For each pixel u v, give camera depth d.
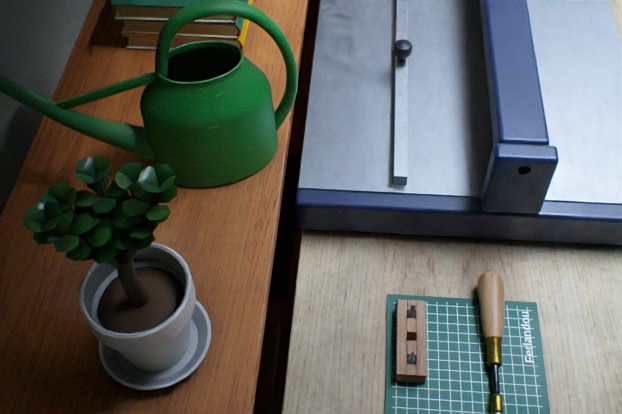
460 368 0.680
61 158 0.771
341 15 0.919
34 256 0.694
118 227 0.520
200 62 0.723
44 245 0.702
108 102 0.822
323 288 0.739
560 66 0.855
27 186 0.748
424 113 0.811
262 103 0.696
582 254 0.760
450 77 0.846
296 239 1.209
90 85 0.839
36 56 1.717
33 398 0.607
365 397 0.667
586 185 0.745
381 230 0.763
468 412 0.654
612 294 0.730
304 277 0.747
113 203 0.513
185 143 0.691
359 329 0.710
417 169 0.761
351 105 0.821
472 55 0.869
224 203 0.731
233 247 0.698
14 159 1.634
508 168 0.672
